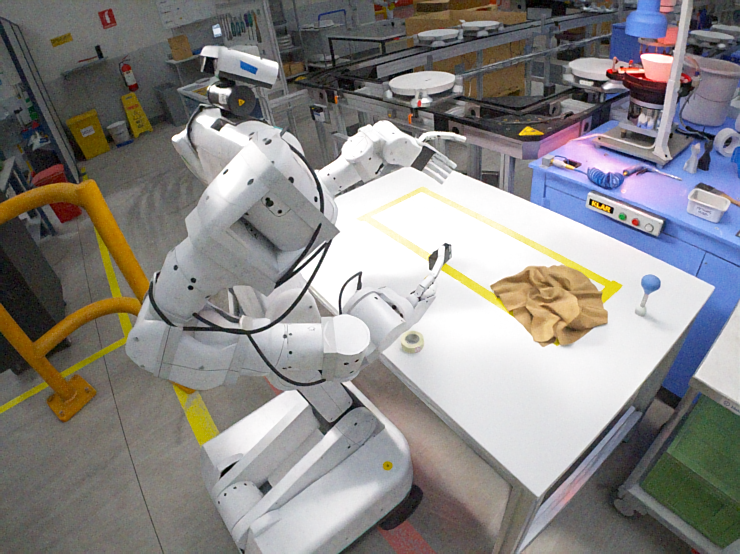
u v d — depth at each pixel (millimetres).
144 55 5573
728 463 926
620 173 1331
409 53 3285
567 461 716
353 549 1325
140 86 5747
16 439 1811
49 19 4584
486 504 1383
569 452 729
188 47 5361
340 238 1391
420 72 2149
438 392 879
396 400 1780
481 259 1207
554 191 1533
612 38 3803
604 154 1539
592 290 1041
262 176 475
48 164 4146
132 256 1591
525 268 1145
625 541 1193
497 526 1318
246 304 879
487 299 1076
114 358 2197
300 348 643
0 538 1405
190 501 1516
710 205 1110
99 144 5357
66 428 1845
